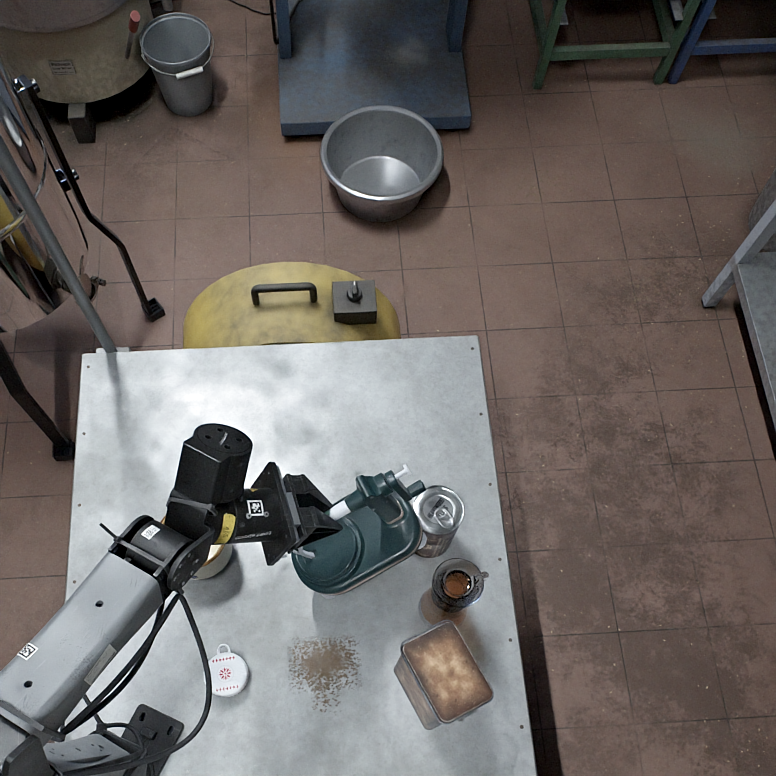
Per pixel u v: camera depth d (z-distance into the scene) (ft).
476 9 8.263
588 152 7.597
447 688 2.649
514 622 3.318
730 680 5.851
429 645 2.699
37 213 2.842
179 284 7.063
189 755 3.130
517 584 6.105
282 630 3.305
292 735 3.157
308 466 3.565
